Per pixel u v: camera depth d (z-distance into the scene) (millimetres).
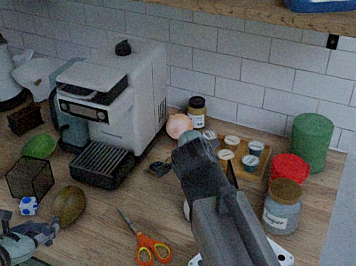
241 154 1180
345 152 1188
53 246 945
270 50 1123
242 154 1180
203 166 609
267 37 1106
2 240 775
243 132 1270
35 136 1155
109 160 1157
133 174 1129
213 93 1285
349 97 1097
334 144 1194
